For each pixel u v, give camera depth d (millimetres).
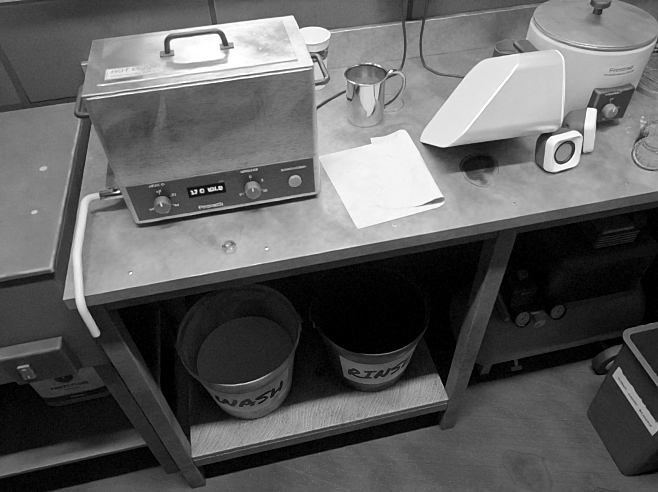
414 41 1264
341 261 921
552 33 990
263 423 1400
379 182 970
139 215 879
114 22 1104
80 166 1070
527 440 1539
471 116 903
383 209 919
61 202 934
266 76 753
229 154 834
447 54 1301
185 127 783
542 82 886
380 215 909
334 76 1243
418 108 1138
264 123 808
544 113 901
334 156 1028
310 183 911
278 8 1157
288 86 772
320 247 862
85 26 1097
